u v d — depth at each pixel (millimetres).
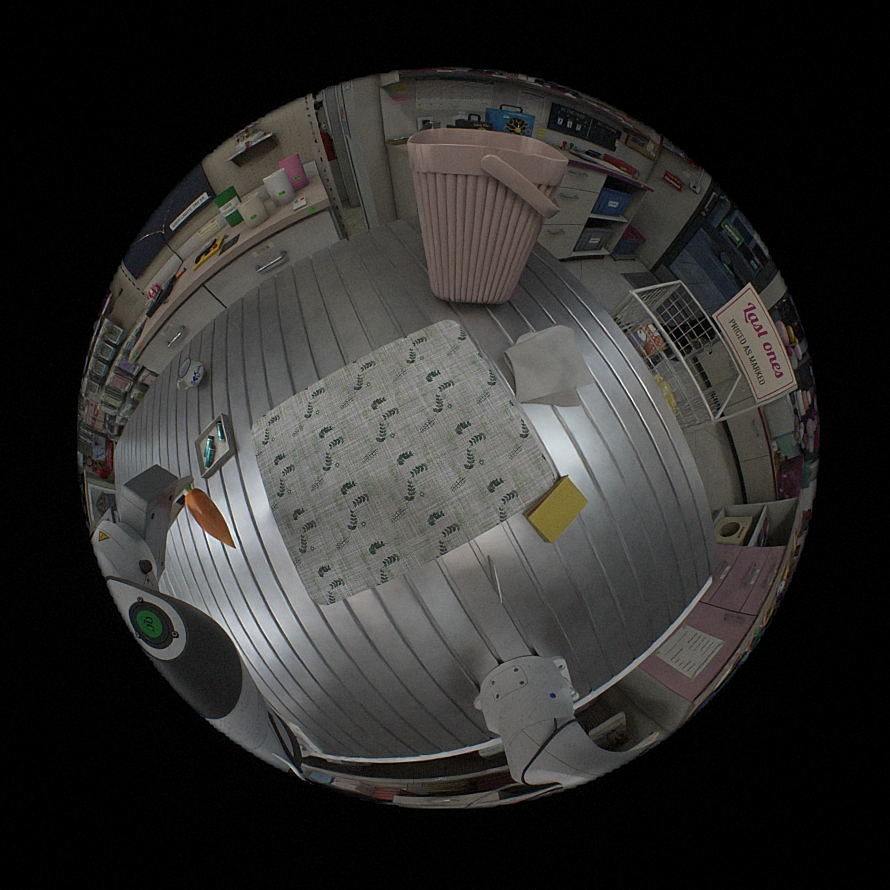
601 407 387
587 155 677
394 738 232
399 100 295
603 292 1430
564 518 321
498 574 326
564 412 384
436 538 337
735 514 849
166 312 333
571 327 426
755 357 204
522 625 305
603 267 1510
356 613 308
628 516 343
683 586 304
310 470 357
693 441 1174
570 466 363
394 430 373
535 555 332
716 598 478
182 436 368
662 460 367
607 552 330
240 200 335
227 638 59
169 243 262
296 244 477
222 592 296
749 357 221
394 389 388
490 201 203
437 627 316
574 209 930
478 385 391
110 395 365
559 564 328
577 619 304
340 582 318
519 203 201
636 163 660
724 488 1092
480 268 323
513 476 358
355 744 215
